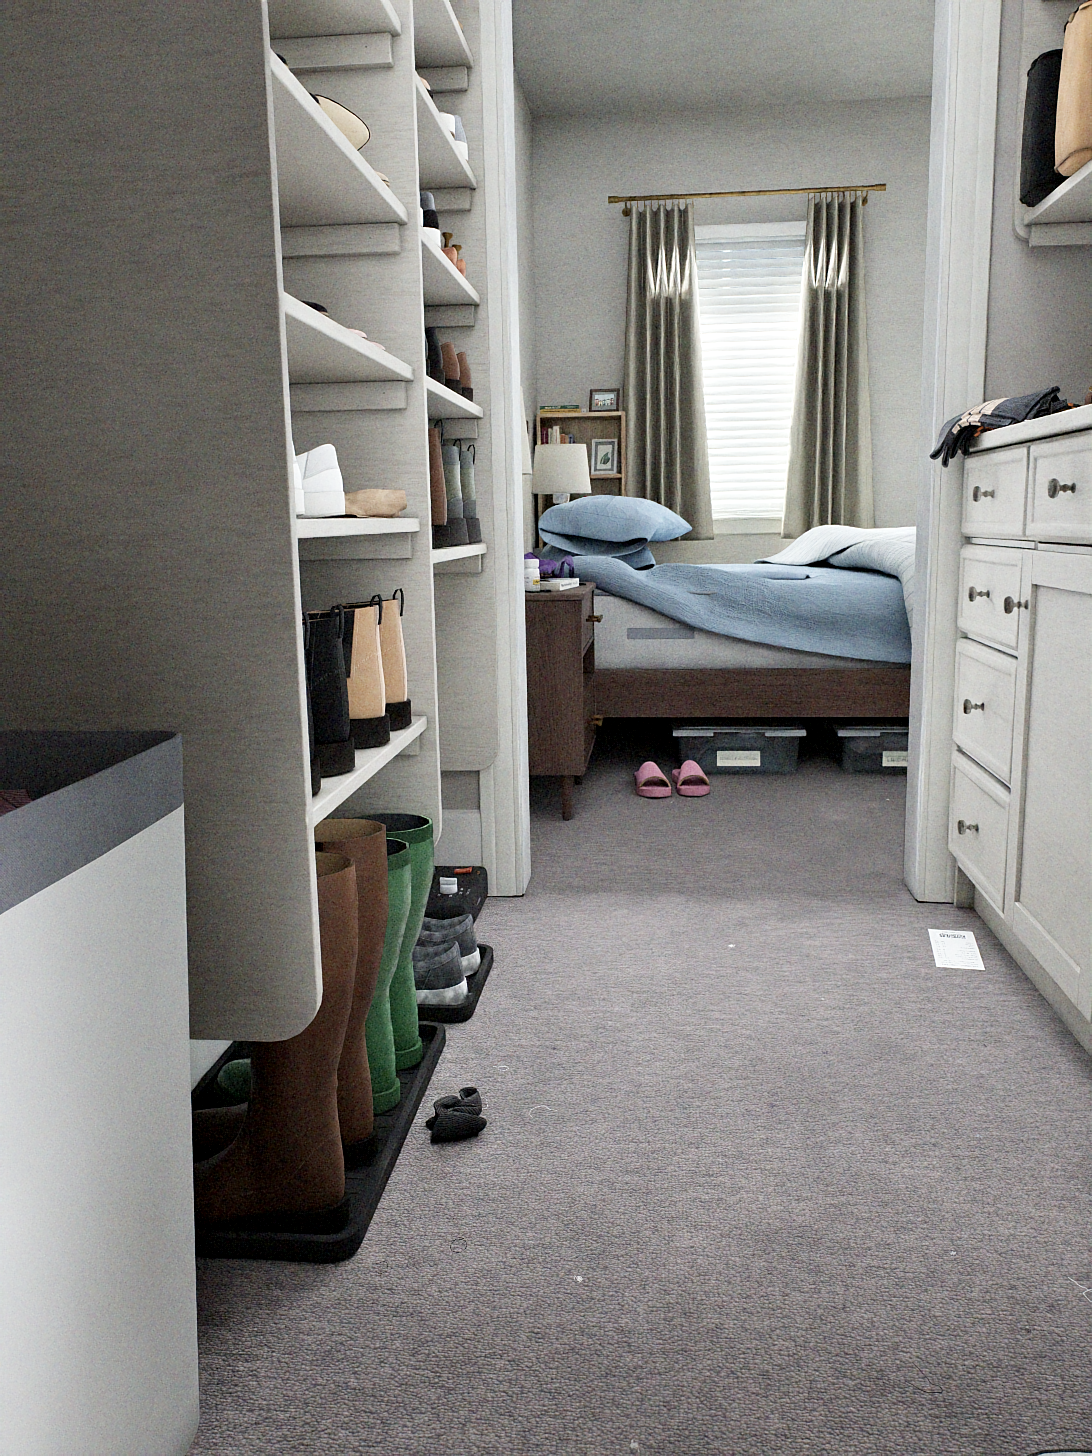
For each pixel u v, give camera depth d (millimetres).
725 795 3281
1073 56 1736
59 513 1074
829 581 3475
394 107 1573
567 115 5665
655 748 3966
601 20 4591
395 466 1658
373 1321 1148
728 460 5900
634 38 4769
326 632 1287
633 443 5762
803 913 2299
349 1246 1243
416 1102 1540
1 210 1030
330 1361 1094
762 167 5620
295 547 1068
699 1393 1046
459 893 2217
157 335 1036
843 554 4095
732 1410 1025
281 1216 1271
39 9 997
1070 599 1622
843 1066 1660
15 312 1045
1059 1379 1055
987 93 2080
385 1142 1472
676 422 5693
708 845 2786
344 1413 1030
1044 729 1734
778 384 5798
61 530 1077
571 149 5691
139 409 1049
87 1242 797
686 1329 1129
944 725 2289
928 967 2015
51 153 1017
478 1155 1445
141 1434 895
